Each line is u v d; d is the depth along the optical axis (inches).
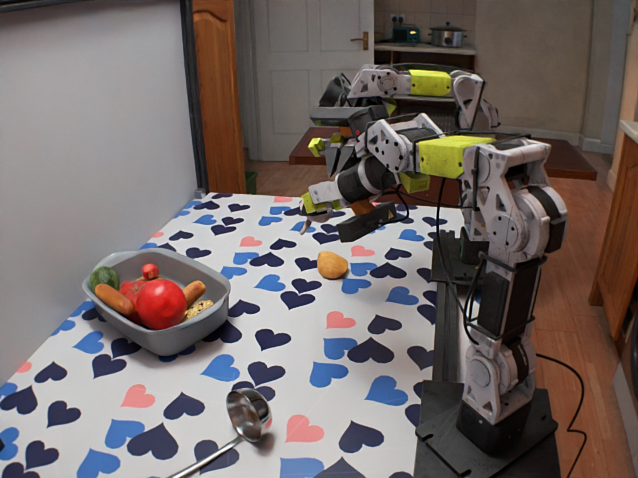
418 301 41.60
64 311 39.23
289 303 41.78
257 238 52.56
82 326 38.74
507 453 24.43
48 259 36.92
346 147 35.67
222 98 81.05
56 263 37.95
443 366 32.36
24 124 32.60
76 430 28.59
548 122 183.35
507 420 23.82
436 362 32.36
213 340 37.42
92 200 42.27
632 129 69.03
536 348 78.40
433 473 24.09
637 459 53.00
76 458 26.53
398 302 41.56
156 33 49.14
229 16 78.98
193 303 41.42
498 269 21.58
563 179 149.61
